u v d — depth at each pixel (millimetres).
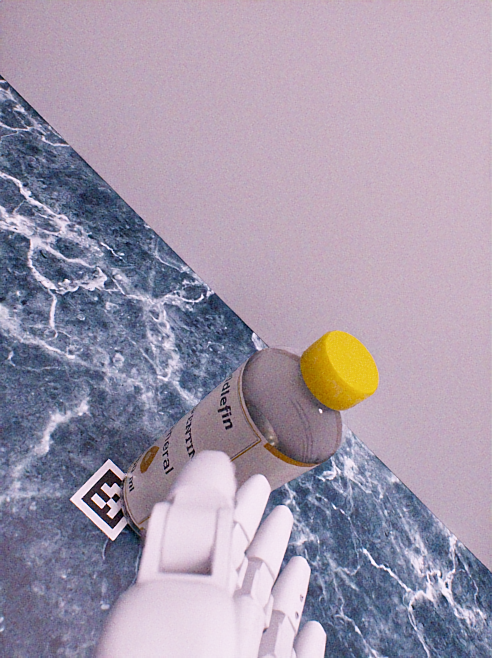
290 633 177
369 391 259
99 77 540
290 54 443
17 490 358
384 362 545
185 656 62
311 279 538
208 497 96
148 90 521
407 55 404
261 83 466
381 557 525
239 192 529
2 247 465
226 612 69
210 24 462
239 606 158
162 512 87
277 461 276
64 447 395
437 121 416
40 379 415
